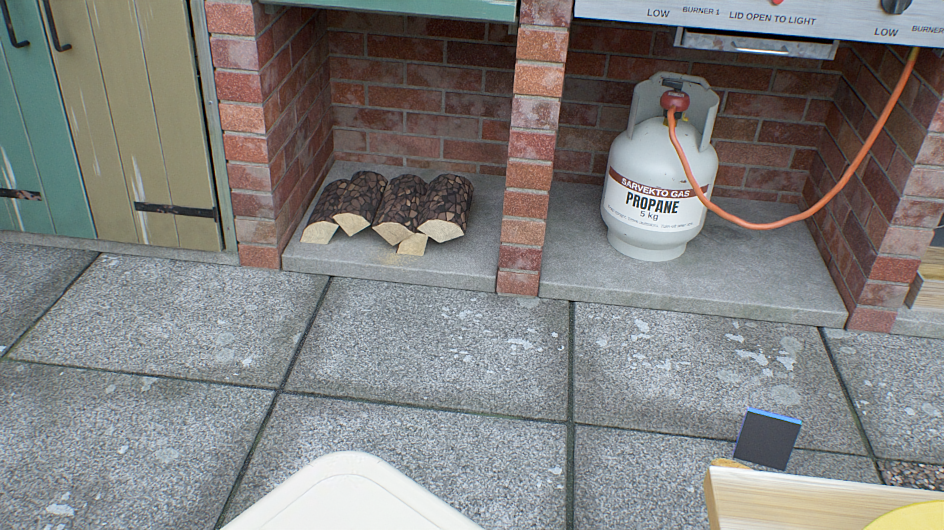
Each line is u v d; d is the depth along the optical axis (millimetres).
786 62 2138
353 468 825
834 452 1610
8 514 1372
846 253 1974
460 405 1653
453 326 1871
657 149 1904
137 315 1842
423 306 1930
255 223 1932
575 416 1645
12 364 1682
